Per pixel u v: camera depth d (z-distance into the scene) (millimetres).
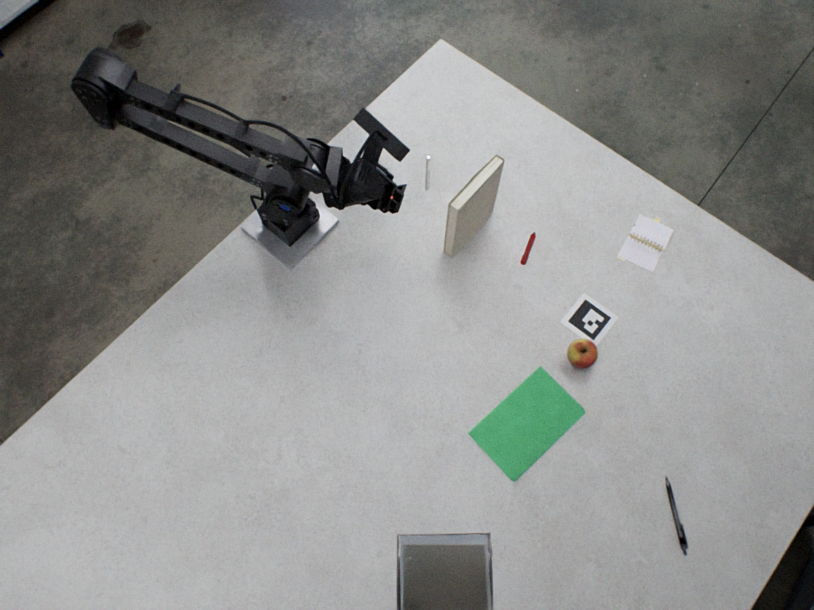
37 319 2137
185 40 2582
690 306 1383
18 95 2486
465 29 2591
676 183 2312
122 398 1318
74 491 1250
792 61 2515
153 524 1226
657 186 1496
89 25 2616
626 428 1286
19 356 2089
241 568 1195
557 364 1337
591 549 1202
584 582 1181
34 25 2618
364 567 1194
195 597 1178
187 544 1212
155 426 1296
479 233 1454
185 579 1189
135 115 1212
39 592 1183
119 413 1307
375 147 1194
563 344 1353
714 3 2631
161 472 1262
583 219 1465
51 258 2221
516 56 2536
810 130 2393
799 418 1291
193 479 1257
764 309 1379
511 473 1253
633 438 1279
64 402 1316
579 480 1249
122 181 2336
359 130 1562
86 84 1093
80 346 2100
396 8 2636
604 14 2614
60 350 2096
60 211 2291
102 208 2294
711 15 2607
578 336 1360
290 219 1339
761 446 1271
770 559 1193
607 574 1186
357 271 1421
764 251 1431
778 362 1335
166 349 1357
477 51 2548
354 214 1475
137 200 2305
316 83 2495
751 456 1264
